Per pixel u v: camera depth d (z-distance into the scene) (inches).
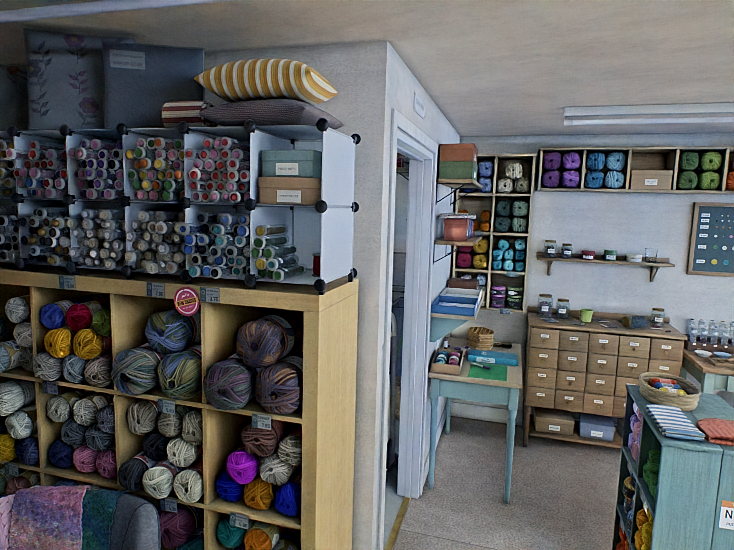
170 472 67.60
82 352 68.61
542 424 148.01
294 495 62.98
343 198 63.99
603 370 138.39
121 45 64.71
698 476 68.42
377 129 70.32
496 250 150.70
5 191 70.41
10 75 71.06
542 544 105.35
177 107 61.54
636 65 77.13
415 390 117.68
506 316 160.68
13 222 69.78
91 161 64.41
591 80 86.65
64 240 67.40
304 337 59.32
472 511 116.18
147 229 65.82
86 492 62.88
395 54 73.39
